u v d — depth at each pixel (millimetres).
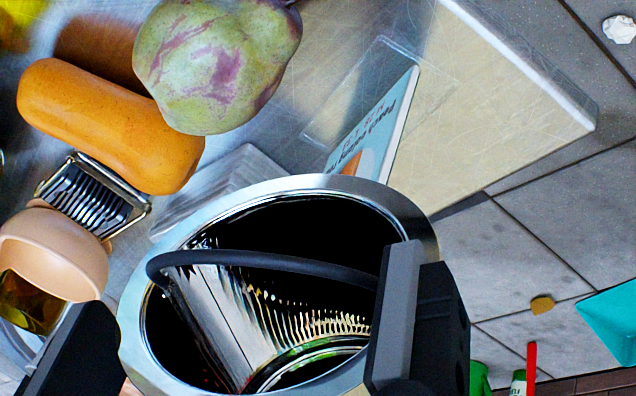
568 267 1419
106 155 395
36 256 647
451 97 348
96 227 554
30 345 1206
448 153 385
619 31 862
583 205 1234
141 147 384
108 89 394
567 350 1735
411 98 318
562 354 1763
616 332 1564
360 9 317
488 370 1950
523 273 1485
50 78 386
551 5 900
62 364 146
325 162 426
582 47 942
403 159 401
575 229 1301
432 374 109
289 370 230
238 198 197
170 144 386
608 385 1742
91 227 549
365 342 230
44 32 394
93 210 543
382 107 344
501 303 1622
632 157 1091
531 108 337
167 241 188
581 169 1156
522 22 941
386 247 134
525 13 926
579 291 1480
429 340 115
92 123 386
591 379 1804
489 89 335
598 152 1115
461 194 413
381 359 110
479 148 374
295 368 230
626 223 1237
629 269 1355
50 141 503
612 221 1245
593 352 1707
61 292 648
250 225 198
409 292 121
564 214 1273
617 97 997
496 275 1523
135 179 395
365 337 228
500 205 1317
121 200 524
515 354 1839
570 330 1640
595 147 1101
